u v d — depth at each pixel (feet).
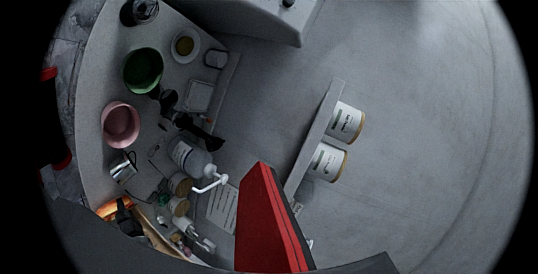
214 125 1.948
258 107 1.811
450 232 1.205
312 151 1.071
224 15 1.070
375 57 1.479
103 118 0.502
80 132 0.369
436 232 1.358
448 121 1.288
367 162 1.605
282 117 1.764
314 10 1.109
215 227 2.143
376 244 1.624
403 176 1.510
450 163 1.304
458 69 1.131
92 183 0.491
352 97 1.588
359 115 1.198
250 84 1.809
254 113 1.827
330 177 1.239
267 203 0.169
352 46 1.525
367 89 1.542
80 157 0.378
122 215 0.630
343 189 1.678
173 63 1.075
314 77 1.654
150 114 1.055
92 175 0.497
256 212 0.175
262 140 1.833
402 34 1.342
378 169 1.581
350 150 1.638
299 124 1.732
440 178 1.361
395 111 1.488
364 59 1.513
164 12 0.679
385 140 1.542
